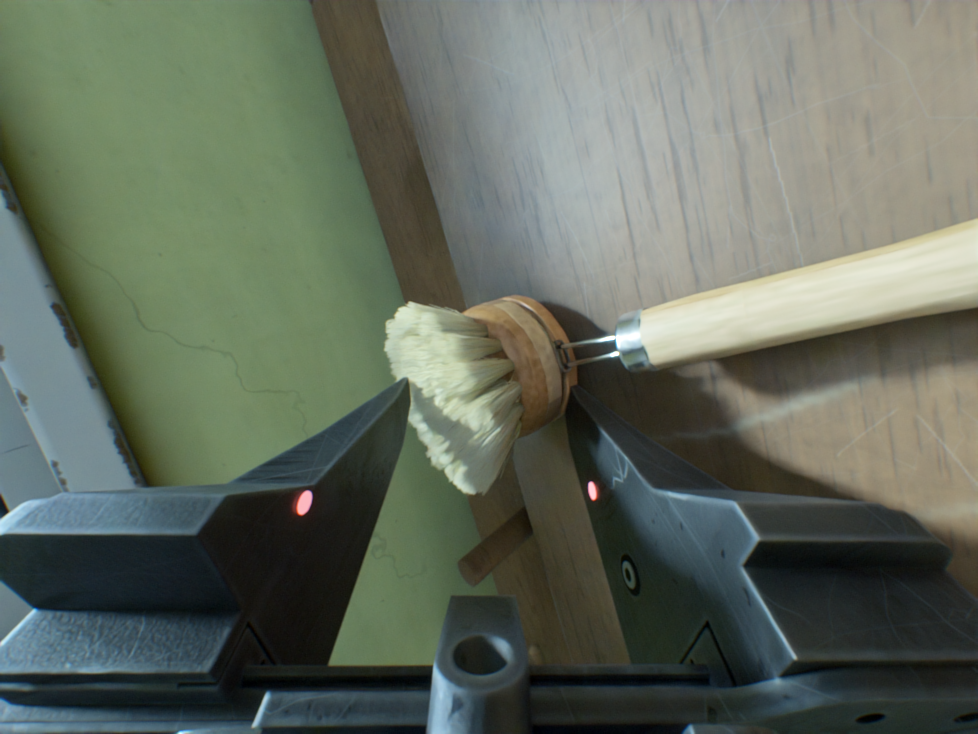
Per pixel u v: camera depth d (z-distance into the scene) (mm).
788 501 54
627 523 84
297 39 235
